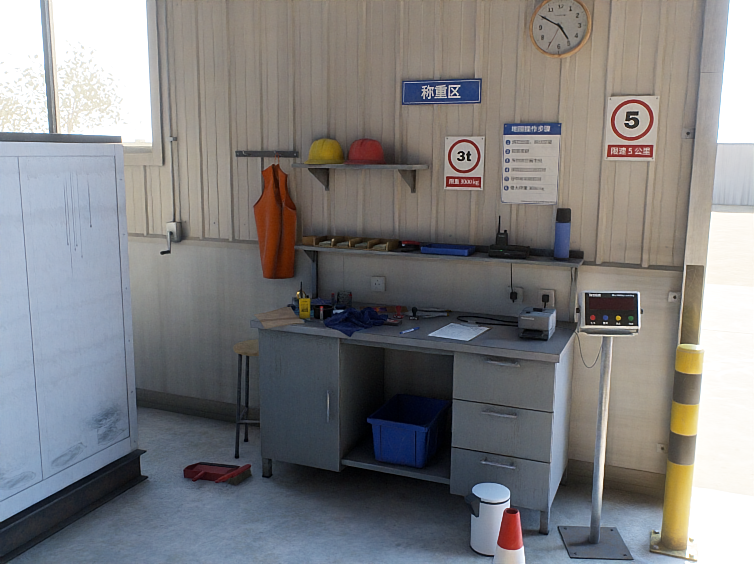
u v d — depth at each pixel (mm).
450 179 4005
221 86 4496
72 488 3534
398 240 4147
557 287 3874
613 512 3667
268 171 4300
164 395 5034
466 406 3481
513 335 3558
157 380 5048
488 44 3827
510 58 3796
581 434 3949
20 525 3295
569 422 3908
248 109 4448
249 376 4741
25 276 3200
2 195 3061
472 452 3506
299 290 4122
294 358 3814
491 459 3474
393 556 3253
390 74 4062
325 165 3992
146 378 5084
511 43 3782
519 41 3750
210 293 4757
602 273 3773
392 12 4002
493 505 3212
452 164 3987
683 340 3599
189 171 4688
